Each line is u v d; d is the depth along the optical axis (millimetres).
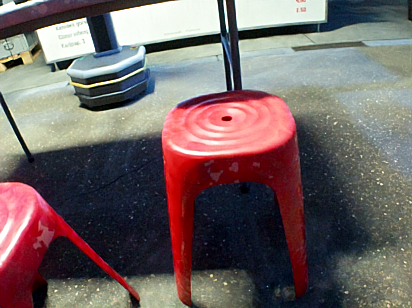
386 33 2452
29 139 1692
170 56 2526
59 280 895
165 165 630
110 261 936
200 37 2901
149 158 1362
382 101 1498
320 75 1842
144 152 1407
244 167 554
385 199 974
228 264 875
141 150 1424
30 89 2445
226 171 559
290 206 615
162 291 831
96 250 979
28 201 509
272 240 921
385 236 858
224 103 701
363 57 2022
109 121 1712
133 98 1881
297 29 2764
